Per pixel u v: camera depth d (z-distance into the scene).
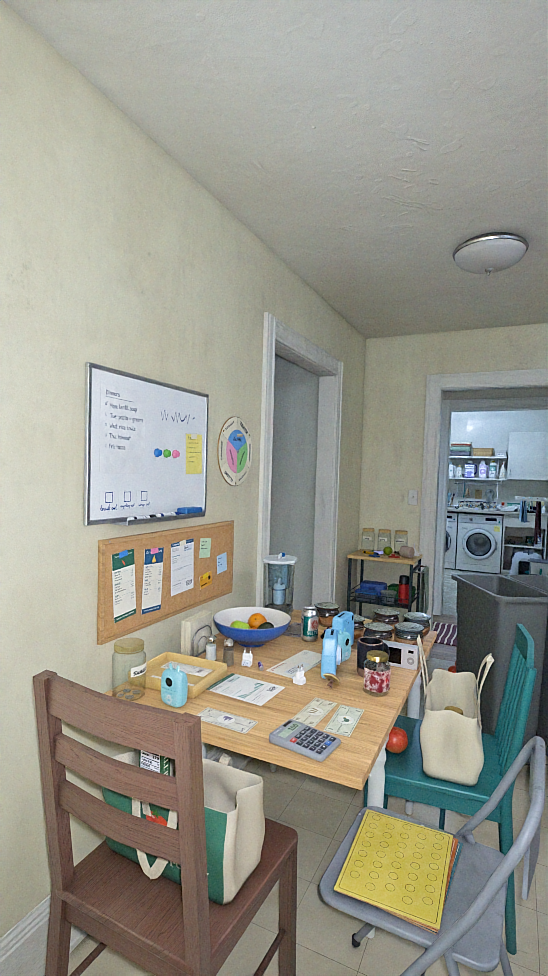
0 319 1.185
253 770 2.353
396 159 1.697
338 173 1.787
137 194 1.580
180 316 1.809
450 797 1.529
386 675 1.461
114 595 1.552
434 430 3.756
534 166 1.711
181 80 1.377
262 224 2.175
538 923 1.580
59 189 1.316
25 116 1.217
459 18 1.164
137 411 1.611
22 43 1.200
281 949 1.315
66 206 1.339
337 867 1.201
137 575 1.646
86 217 1.402
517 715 1.457
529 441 7.351
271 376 2.462
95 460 1.460
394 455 3.903
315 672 1.625
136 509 1.629
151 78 1.373
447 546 7.517
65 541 1.389
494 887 0.930
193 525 1.943
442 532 5.029
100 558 1.494
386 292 2.947
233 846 1.071
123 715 0.943
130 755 1.274
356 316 3.415
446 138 1.583
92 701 0.976
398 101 1.431
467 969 1.426
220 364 2.065
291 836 1.300
